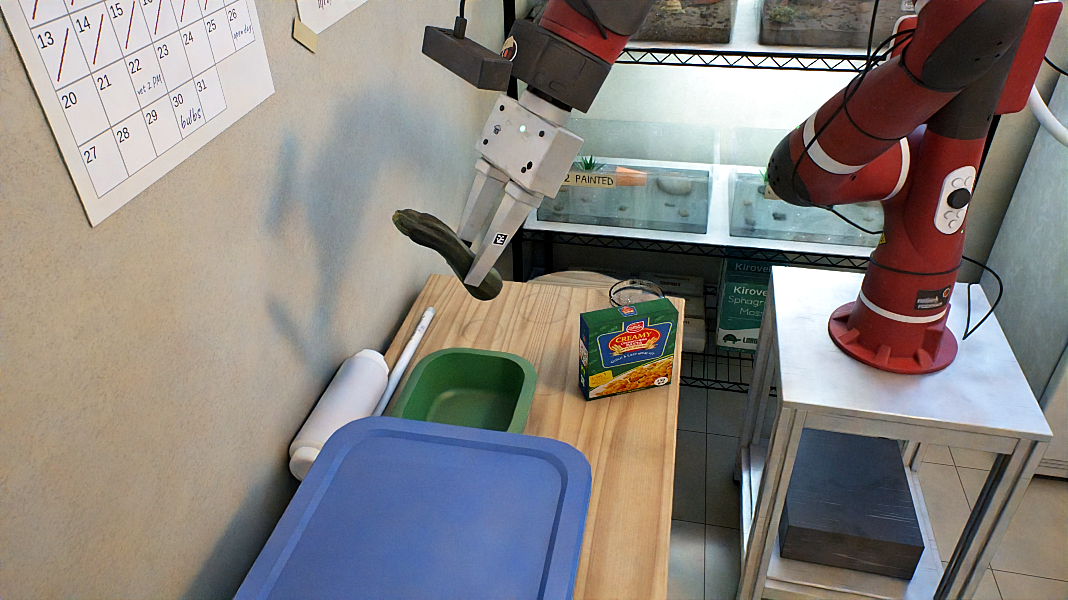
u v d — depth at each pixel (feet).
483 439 2.593
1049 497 6.128
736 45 5.182
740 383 6.609
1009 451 3.980
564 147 2.411
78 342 1.967
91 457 2.055
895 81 3.004
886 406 4.045
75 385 1.973
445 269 5.074
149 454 2.284
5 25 1.682
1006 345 4.449
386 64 3.753
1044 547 5.747
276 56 2.757
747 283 6.519
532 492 2.412
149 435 2.275
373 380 3.424
